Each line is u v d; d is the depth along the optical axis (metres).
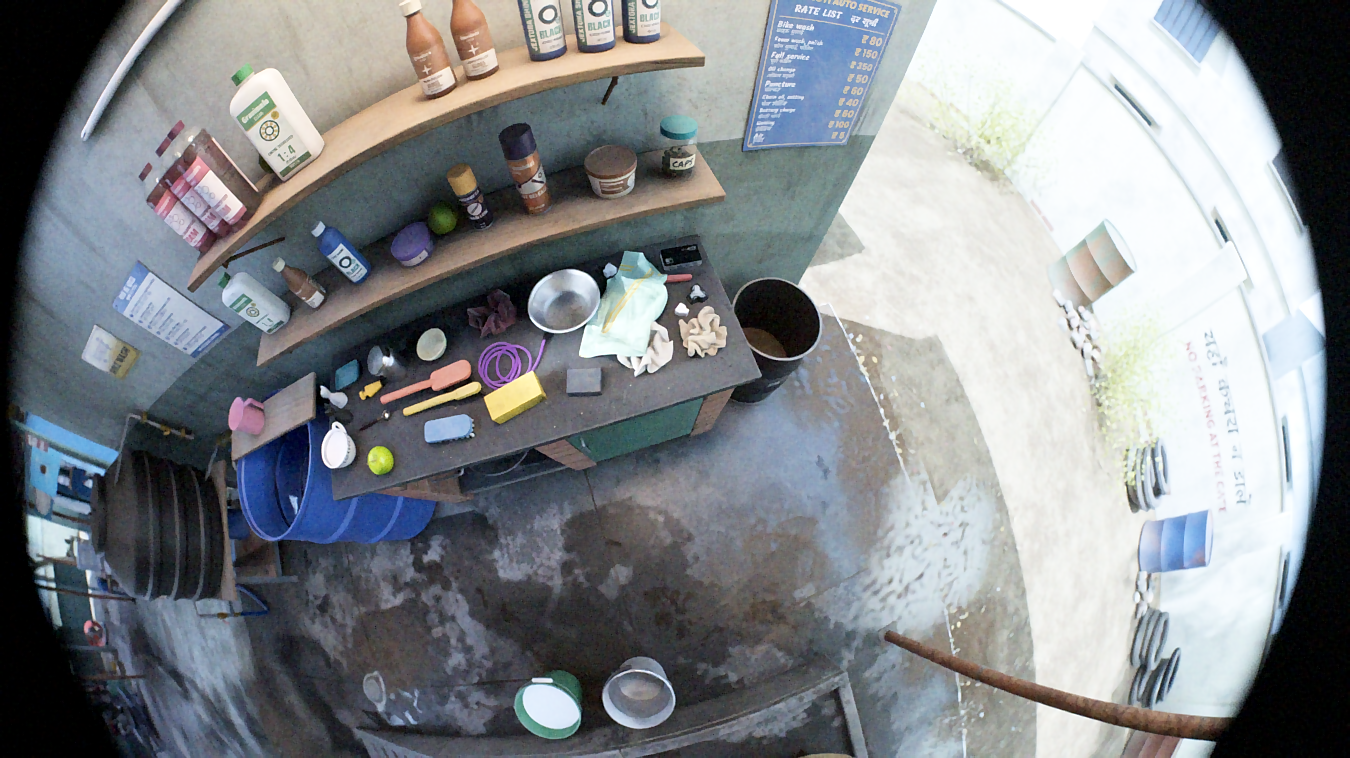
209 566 0.745
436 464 0.892
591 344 1.000
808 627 1.467
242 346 0.708
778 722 1.129
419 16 0.273
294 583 1.377
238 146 0.295
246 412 0.753
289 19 0.180
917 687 1.297
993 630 1.363
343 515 0.991
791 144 0.871
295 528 0.771
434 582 1.494
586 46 0.415
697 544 1.612
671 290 1.076
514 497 1.665
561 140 0.695
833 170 1.009
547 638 1.439
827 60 0.616
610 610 1.500
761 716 1.110
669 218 1.052
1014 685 0.578
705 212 1.071
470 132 0.589
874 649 1.405
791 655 1.420
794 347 1.633
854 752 1.012
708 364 1.000
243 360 0.755
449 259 0.685
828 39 0.559
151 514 0.459
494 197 0.745
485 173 0.698
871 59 0.612
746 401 1.797
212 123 0.211
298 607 1.325
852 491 1.692
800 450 1.763
